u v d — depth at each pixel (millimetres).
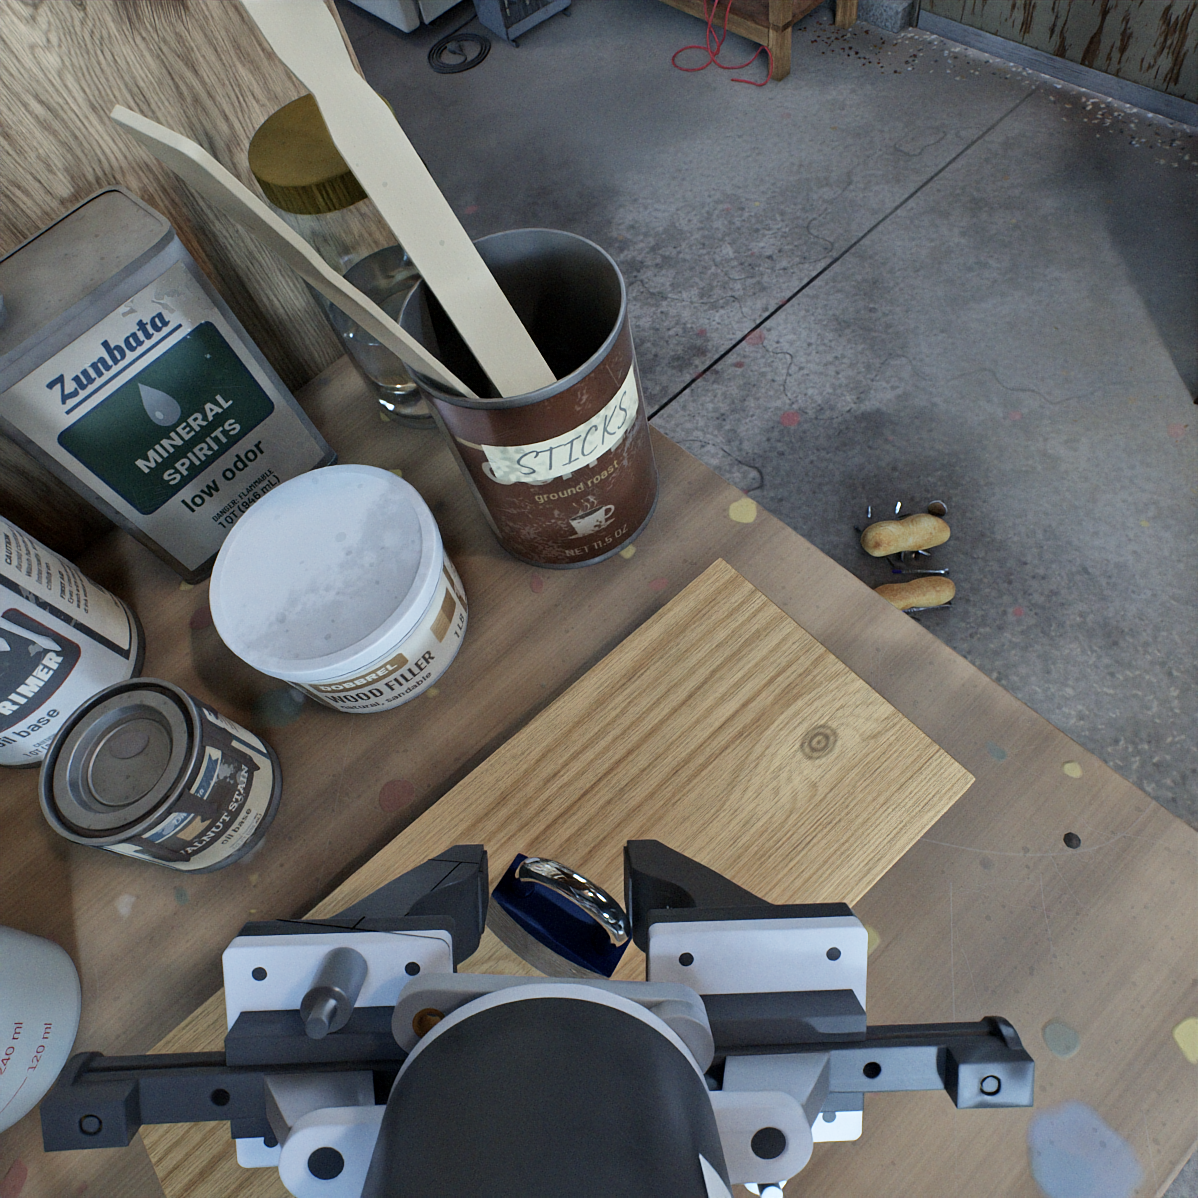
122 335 383
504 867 335
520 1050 123
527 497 401
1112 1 1650
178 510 458
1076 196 1661
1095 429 1415
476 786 352
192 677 470
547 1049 123
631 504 438
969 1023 164
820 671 351
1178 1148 308
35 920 419
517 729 424
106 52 387
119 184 422
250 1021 158
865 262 1672
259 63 431
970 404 1479
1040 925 346
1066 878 353
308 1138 137
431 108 2160
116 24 383
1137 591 1276
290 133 396
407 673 414
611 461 398
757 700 350
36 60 372
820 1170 321
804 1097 145
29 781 456
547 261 399
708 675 358
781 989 165
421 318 390
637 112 2013
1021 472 1401
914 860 365
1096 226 1617
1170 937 337
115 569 515
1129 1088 317
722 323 1660
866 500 1424
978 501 1389
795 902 312
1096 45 1722
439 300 383
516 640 447
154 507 446
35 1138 373
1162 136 1695
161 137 192
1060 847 358
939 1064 158
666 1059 131
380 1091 154
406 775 422
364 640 377
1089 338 1502
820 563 438
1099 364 1473
